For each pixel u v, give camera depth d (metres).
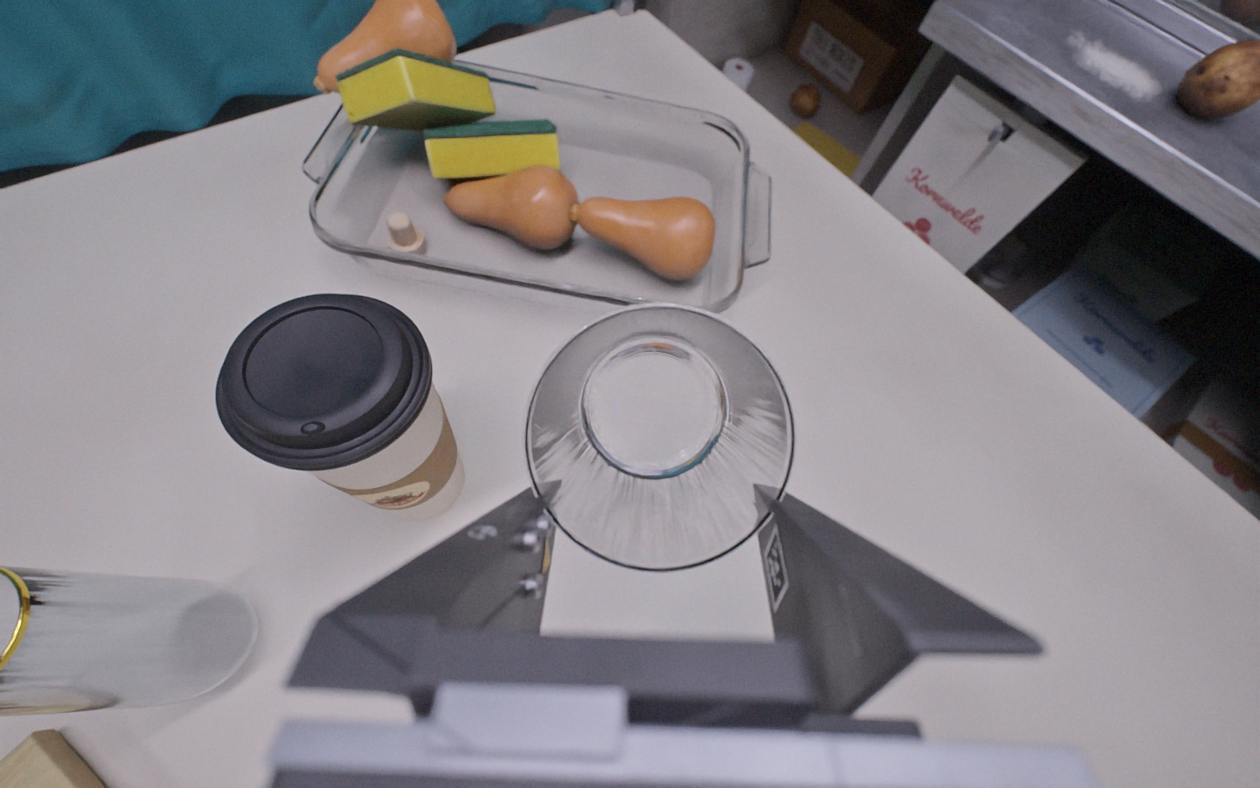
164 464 0.334
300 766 0.060
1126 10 0.518
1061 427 0.433
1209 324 0.881
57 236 0.401
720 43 0.983
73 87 0.407
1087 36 0.491
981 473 0.404
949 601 0.080
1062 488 0.407
